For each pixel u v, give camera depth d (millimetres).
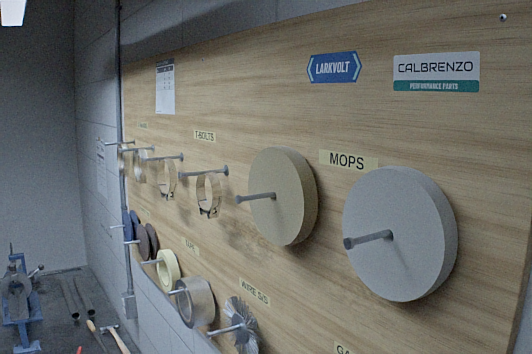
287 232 607
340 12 528
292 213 593
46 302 2063
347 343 574
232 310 797
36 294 2115
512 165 358
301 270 653
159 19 1151
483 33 367
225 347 924
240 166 784
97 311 2012
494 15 354
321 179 594
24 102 2430
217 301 932
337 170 565
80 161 2579
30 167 2506
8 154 2419
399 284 437
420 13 425
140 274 1565
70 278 2385
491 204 379
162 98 1106
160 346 1462
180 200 1059
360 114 519
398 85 463
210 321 923
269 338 755
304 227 582
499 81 360
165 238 1191
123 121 1559
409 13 438
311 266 631
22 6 1179
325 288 607
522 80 340
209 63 855
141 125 1287
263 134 709
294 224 591
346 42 525
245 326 756
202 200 844
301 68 608
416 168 454
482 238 390
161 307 1382
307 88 601
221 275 899
